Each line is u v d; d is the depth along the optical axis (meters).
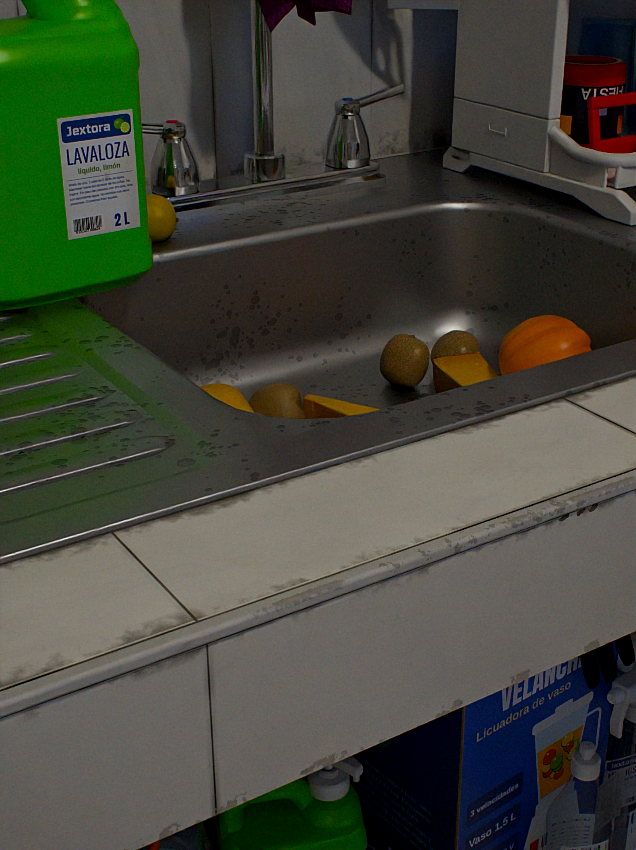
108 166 0.934
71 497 0.670
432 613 0.635
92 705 0.536
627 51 1.559
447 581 0.633
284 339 1.164
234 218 1.168
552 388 0.792
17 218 0.907
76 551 0.619
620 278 1.102
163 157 1.154
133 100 0.934
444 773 1.301
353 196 1.239
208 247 1.093
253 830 1.293
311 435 0.731
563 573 0.683
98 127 0.918
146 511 0.648
